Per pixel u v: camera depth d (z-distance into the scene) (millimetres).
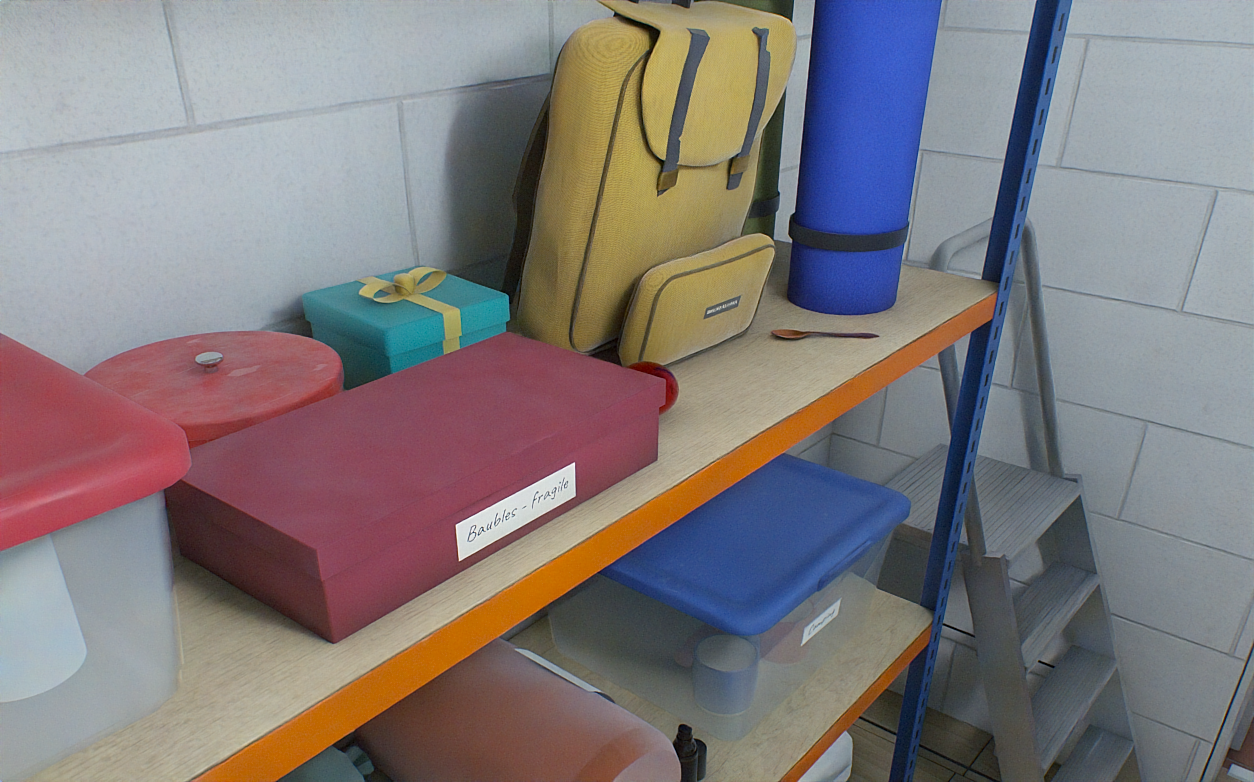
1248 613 1825
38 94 830
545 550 779
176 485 721
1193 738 1983
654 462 904
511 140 1230
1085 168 1697
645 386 855
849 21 1084
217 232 983
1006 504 1760
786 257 1444
